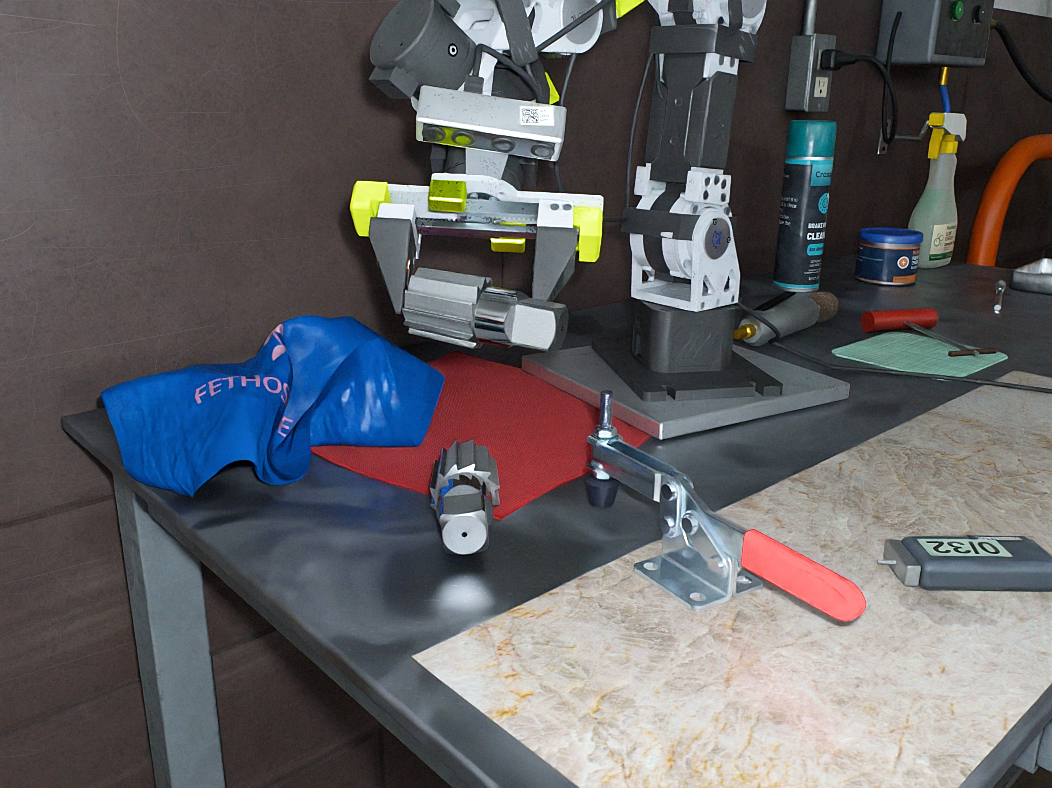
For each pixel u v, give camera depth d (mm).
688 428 730
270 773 1024
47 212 734
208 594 915
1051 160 2188
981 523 587
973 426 761
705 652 447
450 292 537
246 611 951
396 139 939
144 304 805
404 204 577
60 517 797
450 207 578
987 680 428
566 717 399
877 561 517
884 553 531
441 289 539
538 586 507
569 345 996
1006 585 499
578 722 396
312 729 1050
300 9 836
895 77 1594
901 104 1631
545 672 430
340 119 890
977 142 1883
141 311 805
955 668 437
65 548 807
